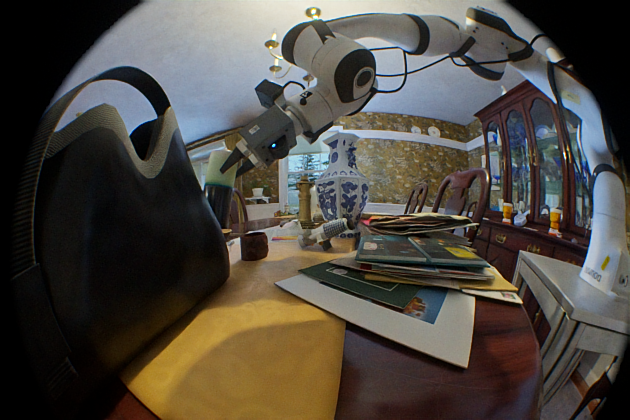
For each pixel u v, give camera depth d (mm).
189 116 1809
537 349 82
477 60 160
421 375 99
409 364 110
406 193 2557
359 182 481
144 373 76
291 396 87
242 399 81
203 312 166
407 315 161
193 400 72
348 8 473
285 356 119
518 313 139
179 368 92
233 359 111
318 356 120
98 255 57
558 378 196
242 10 390
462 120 1883
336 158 512
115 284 69
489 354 100
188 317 154
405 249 254
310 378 101
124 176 72
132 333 78
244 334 140
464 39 123
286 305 188
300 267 303
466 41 125
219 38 623
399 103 1900
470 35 105
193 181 172
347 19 149
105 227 62
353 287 212
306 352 123
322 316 169
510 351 95
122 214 75
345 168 493
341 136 466
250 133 246
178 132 146
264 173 2822
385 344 133
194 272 157
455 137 2131
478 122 1660
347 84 203
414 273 220
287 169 2856
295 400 85
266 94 250
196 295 158
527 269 274
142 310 90
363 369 111
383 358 119
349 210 513
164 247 118
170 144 131
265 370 105
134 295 85
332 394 89
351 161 484
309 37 155
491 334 121
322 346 130
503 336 114
